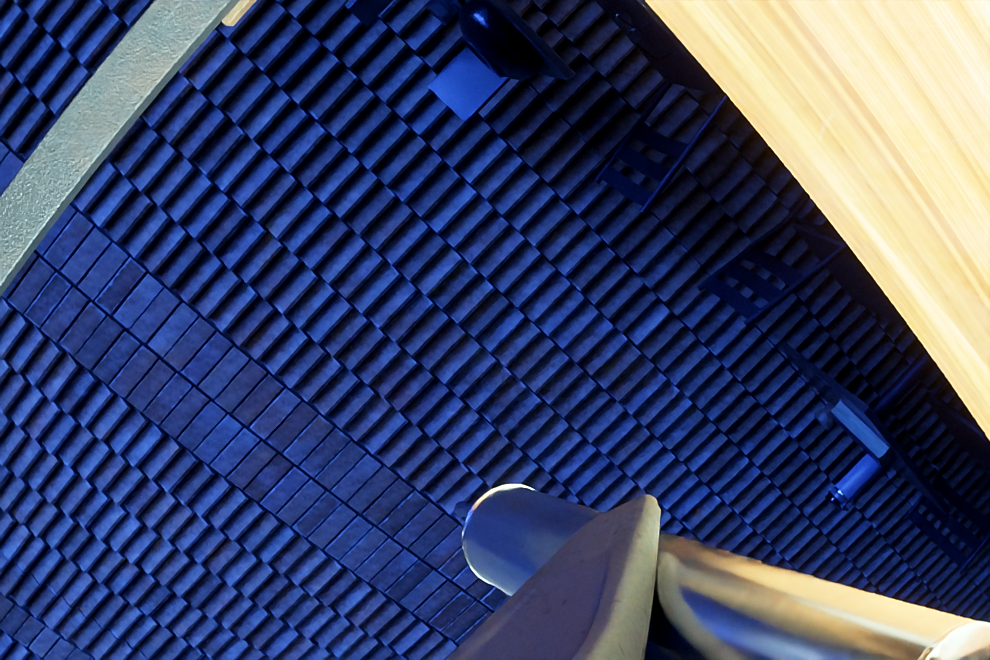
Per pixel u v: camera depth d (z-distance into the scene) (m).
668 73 2.511
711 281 2.813
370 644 3.316
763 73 0.371
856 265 2.493
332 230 2.796
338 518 3.116
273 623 3.222
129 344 2.789
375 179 2.751
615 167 2.873
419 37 2.640
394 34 2.640
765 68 0.363
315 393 2.943
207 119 2.619
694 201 2.964
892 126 0.298
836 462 3.425
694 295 3.063
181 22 0.326
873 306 2.721
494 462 3.163
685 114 2.851
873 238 0.432
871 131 0.319
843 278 2.776
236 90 2.600
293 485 3.046
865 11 0.244
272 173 2.689
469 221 2.856
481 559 0.157
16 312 2.701
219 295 2.786
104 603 3.096
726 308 3.110
